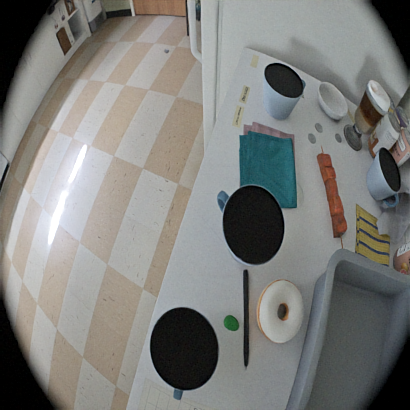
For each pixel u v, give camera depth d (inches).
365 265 10.50
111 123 62.68
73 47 79.36
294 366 11.64
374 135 15.94
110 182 55.74
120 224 51.93
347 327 12.10
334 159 16.88
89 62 76.19
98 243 50.10
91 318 43.66
